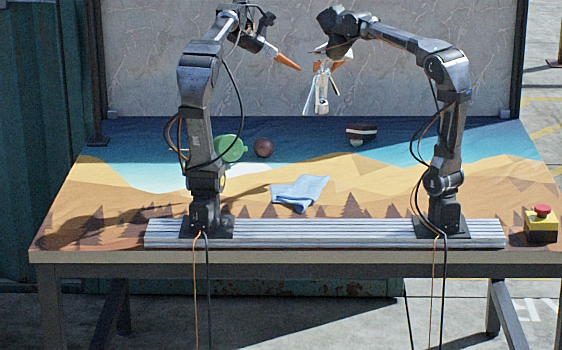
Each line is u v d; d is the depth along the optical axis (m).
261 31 2.696
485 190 2.853
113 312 3.398
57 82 3.730
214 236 2.520
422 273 2.556
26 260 3.968
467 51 3.332
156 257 2.540
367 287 3.874
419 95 3.390
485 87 3.376
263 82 3.382
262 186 2.890
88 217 2.712
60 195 2.844
